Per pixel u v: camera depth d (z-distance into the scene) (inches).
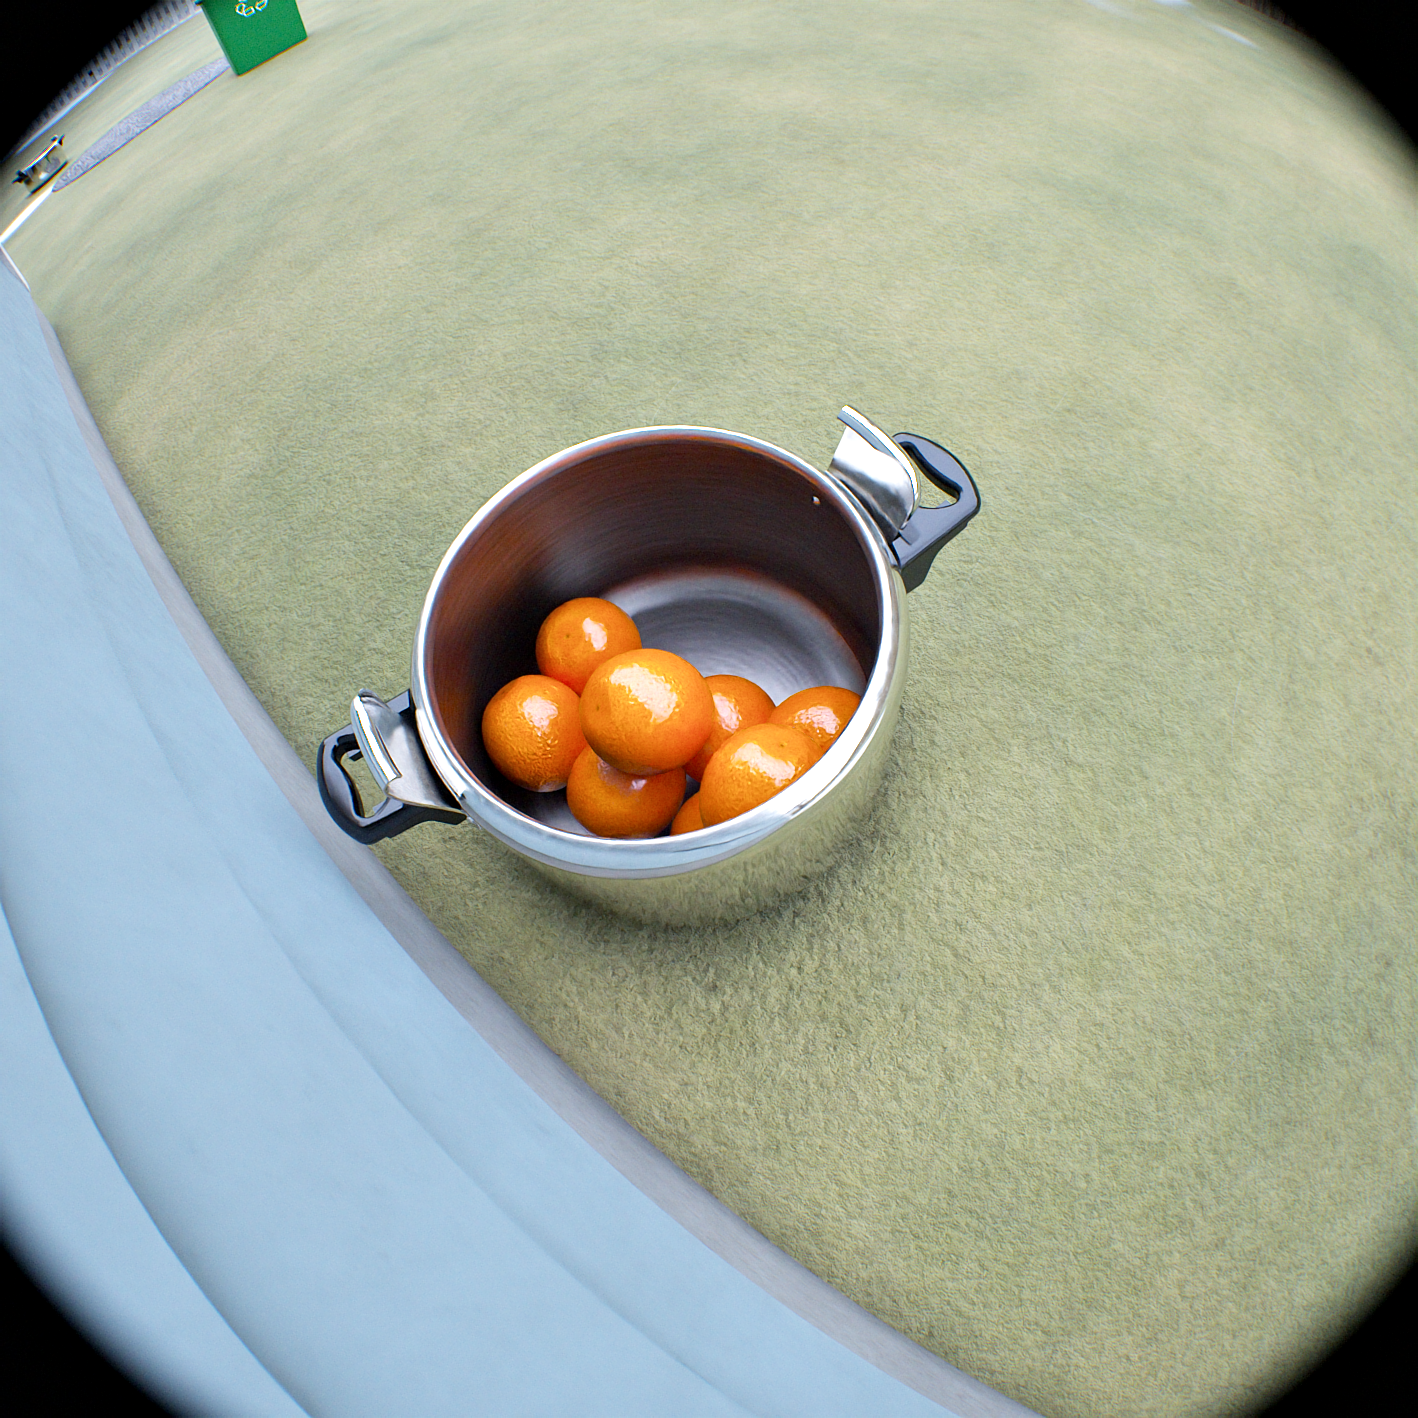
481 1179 10.70
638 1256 11.75
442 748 17.39
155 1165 4.95
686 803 21.62
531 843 16.54
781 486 22.07
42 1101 3.82
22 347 27.84
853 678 25.22
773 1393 9.39
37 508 15.12
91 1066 5.25
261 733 24.20
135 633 18.03
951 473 19.31
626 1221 12.85
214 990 8.47
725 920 21.46
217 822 14.17
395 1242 6.90
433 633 19.09
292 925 13.46
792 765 17.91
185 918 9.25
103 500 24.75
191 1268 4.19
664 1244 12.91
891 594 17.74
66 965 6.05
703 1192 19.39
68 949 6.28
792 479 21.47
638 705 19.31
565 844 16.29
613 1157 16.71
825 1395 10.12
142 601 20.72
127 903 8.15
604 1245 11.36
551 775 22.72
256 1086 7.52
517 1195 11.04
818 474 19.26
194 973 8.36
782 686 25.57
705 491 23.59
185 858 10.65
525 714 22.19
